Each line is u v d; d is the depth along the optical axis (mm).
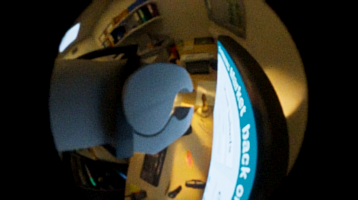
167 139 63
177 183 296
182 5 719
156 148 52
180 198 233
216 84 578
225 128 121
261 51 140
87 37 740
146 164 379
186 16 902
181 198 232
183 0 626
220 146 142
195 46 1107
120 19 707
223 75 133
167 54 1118
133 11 633
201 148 380
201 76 672
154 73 52
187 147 405
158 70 55
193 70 689
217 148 173
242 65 54
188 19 948
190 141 419
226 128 114
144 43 1257
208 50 930
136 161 415
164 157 391
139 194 220
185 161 363
